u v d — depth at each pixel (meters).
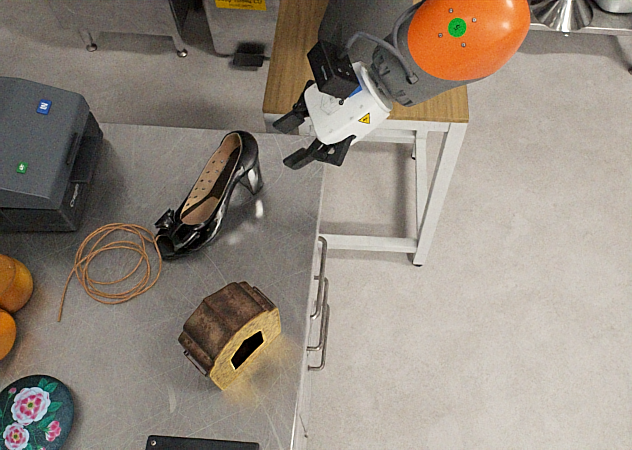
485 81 2.340
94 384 0.814
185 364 0.832
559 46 2.457
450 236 1.961
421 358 1.739
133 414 0.795
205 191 0.960
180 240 0.892
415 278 1.876
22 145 0.862
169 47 2.397
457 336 1.777
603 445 1.622
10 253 0.917
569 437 1.631
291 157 0.820
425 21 0.716
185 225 0.884
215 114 2.215
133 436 0.780
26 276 0.859
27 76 2.293
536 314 1.821
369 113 0.770
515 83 2.338
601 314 1.827
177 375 0.824
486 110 2.259
